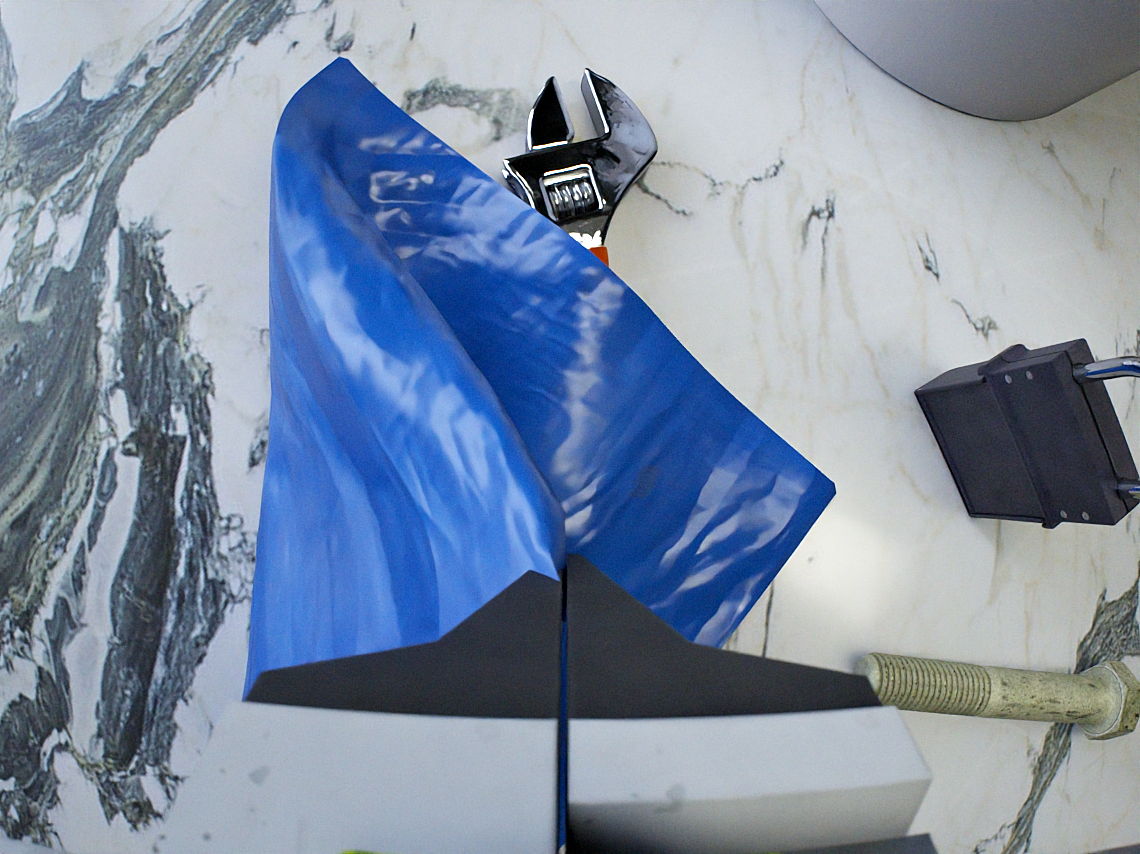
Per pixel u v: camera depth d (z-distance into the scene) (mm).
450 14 288
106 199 269
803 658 277
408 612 158
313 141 235
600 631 96
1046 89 264
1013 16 224
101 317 265
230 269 271
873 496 285
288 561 215
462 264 272
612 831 63
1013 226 303
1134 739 287
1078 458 210
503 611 104
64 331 263
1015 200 304
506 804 61
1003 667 271
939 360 293
